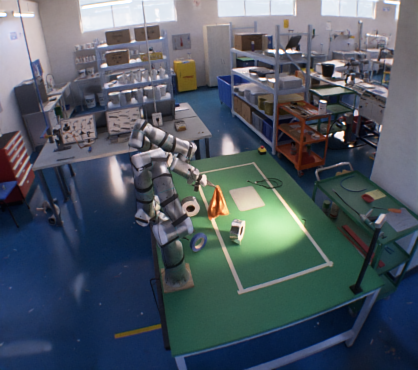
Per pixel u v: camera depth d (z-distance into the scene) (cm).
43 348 192.1
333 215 239.3
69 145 333.5
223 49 822.7
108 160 480.2
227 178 262.1
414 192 192.4
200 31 824.0
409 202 198.3
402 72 184.6
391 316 199.7
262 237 192.3
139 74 539.8
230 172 271.2
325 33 940.1
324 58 899.9
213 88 863.2
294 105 401.9
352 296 143.4
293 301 145.8
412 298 210.3
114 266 272.7
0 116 410.8
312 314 138.0
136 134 181.7
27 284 249.5
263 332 133.1
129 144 183.1
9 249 292.7
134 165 149.5
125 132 351.3
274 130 443.9
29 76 565.8
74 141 338.0
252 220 208.7
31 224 333.5
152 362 186.8
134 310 227.7
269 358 185.1
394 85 194.6
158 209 178.4
